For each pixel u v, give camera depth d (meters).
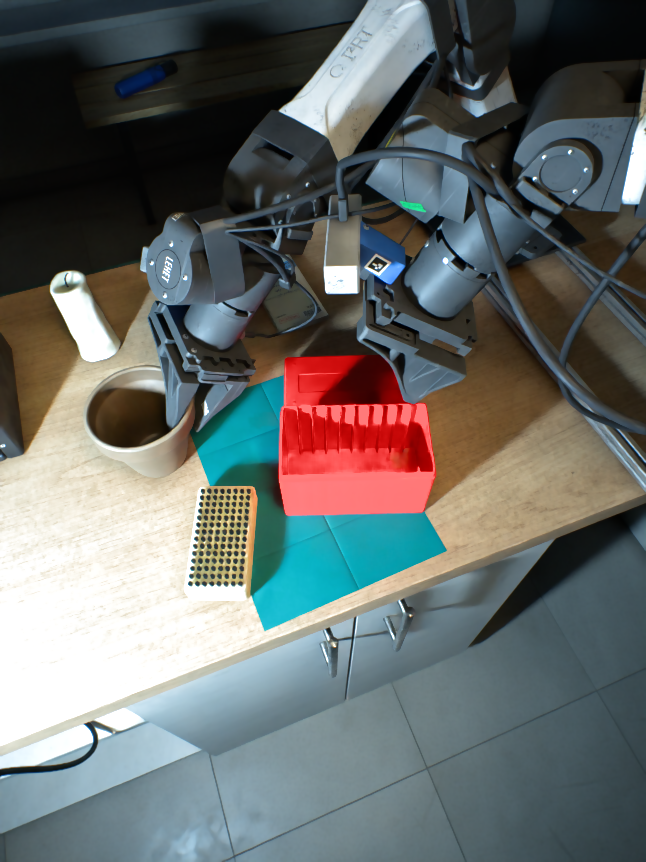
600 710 1.388
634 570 1.574
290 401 0.708
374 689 1.416
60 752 0.897
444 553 0.635
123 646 0.584
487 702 1.399
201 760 1.337
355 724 1.375
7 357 0.759
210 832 1.263
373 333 0.458
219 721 0.969
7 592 0.615
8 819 1.179
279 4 2.267
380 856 1.238
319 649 0.824
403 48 0.494
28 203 2.449
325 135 0.482
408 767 1.327
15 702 0.557
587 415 0.545
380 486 0.605
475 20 0.508
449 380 0.509
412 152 0.348
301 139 0.484
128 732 1.263
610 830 1.260
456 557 0.632
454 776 1.317
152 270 0.493
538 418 0.730
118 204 2.442
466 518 0.657
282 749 1.348
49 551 0.639
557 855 1.237
